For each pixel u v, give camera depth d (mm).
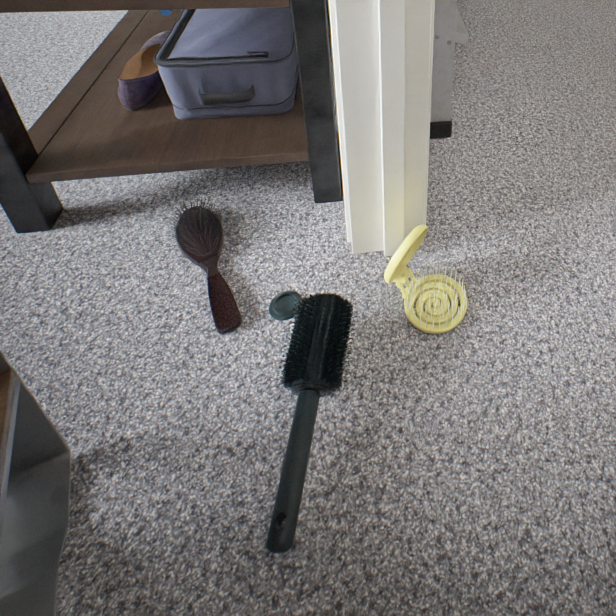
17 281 686
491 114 1092
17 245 733
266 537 484
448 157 963
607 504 525
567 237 820
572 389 620
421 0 570
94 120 810
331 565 470
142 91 836
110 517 488
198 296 686
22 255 720
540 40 1406
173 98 805
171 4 624
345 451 547
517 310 704
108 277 701
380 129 652
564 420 589
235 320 648
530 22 1500
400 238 748
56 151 745
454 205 861
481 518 508
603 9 1624
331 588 458
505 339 667
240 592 451
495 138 1023
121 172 733
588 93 1192
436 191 885
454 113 1085
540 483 536
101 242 747
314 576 463
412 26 585
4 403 420
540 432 577
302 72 708
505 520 508
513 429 578
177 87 790
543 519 511
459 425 577
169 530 483
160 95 879
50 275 697
